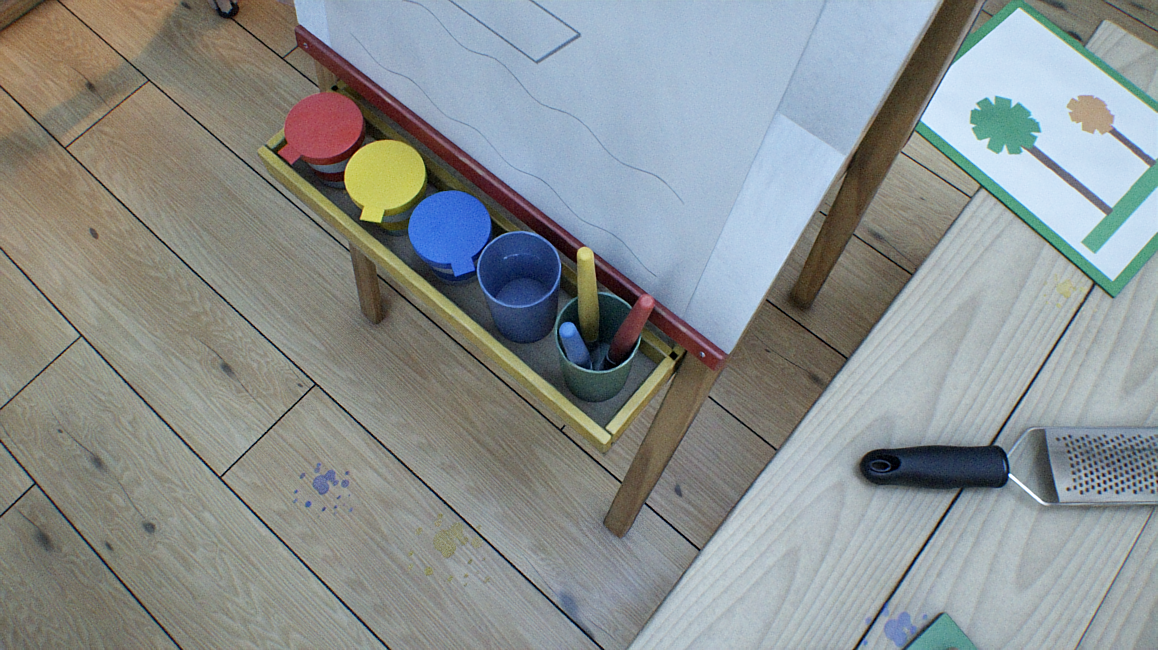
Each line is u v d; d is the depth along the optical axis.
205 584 1.144
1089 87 0.853
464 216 0.759
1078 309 0.764
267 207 1.375
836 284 1.322
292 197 1.382
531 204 0.742
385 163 0.781
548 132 0.658
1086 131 0.831
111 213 1.370
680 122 0.553
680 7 0.493
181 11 1.536
